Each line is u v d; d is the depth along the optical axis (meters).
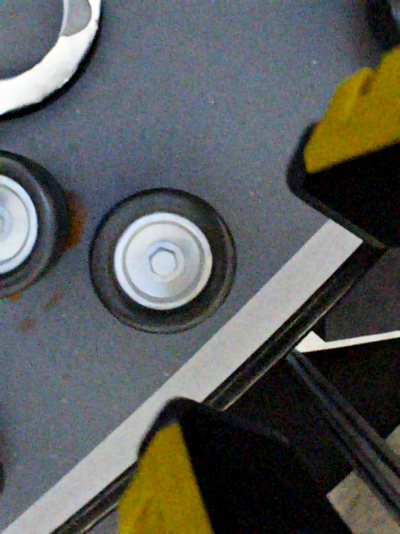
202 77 0.204
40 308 0.196
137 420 0.211
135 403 0.208
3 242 0.156
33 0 0.184
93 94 0.194
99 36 0.190
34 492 0.200
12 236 0.156
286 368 0.800
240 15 0.206
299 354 0.809
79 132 0.194
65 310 0.198
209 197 0.209
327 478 1.112
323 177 0.056
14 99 0.174
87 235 0.198
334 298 0.229
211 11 0.203
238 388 0.221
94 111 0.195
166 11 0.198
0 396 0.194
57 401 0.200
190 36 0.201
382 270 0.815
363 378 1.107
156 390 0.210
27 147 0.190
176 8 0.199
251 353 0.221
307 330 0.228
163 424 0.055
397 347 1.121
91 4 0.177
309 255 0.223
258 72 0.209
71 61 0.178
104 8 0.192
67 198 0.195
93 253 0.157
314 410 0.639
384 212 0.055
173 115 0.203
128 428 0.210
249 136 0.211
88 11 0.178
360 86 0.056
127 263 0.167
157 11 0.197
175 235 0.170
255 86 0.210
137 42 0.197
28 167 0.149
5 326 0.193
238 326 0.218
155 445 0.053
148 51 0.198
